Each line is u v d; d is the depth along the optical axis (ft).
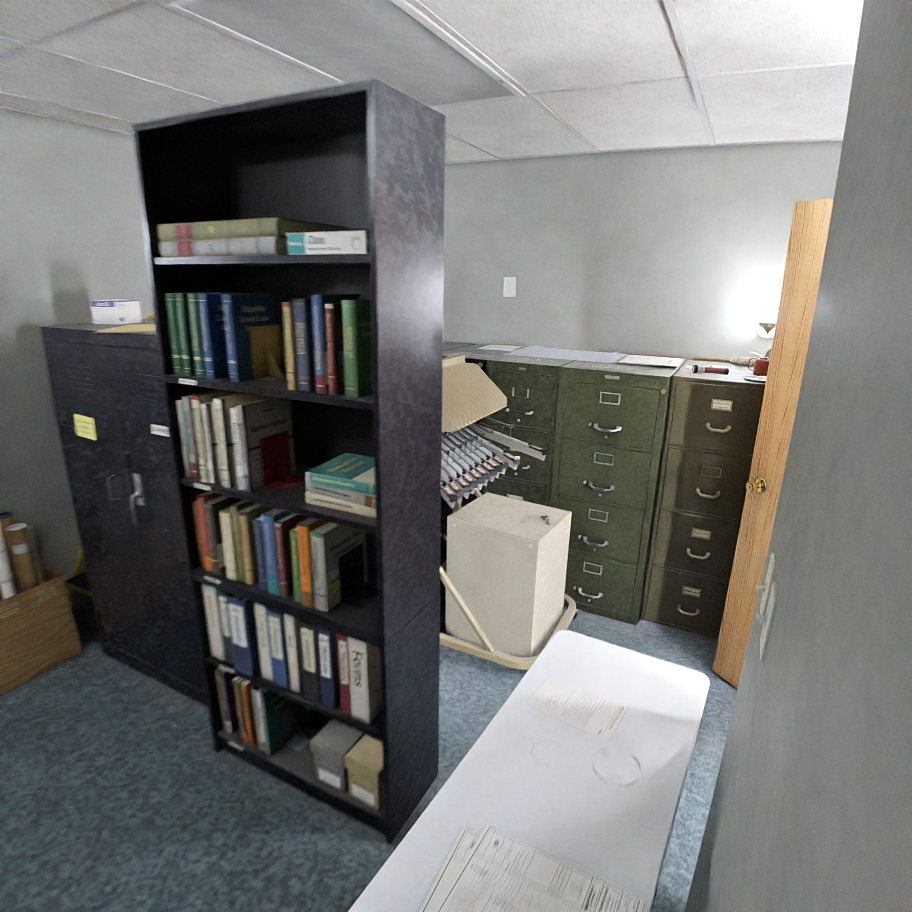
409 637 5.523
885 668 1.082
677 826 6.090
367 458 5.621
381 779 5.810
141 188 5.048
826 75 6.076
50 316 8.683
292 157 5.419
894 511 1.206
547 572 8.471
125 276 9.672
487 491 10.468
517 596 8.344
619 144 9.770
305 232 4.839
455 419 7.937
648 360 10.206
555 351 11.094
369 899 3.094
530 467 9.946
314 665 5.782
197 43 5.643
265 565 5.745
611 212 10.564
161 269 5.344
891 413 1.354
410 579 5.360
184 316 5.358
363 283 5.422
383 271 4.228
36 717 7.386
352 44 5.654
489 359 9.857
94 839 5.765
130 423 6.828
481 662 8.802
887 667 1.072
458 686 8.266
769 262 9.607
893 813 0.896
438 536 5.758
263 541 5.665
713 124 8.278
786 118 7.778
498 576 8.439
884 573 1.201
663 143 9.573
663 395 8.595
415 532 5.307
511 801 3.735
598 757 4.100
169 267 5.415
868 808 1.016
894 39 1.906
